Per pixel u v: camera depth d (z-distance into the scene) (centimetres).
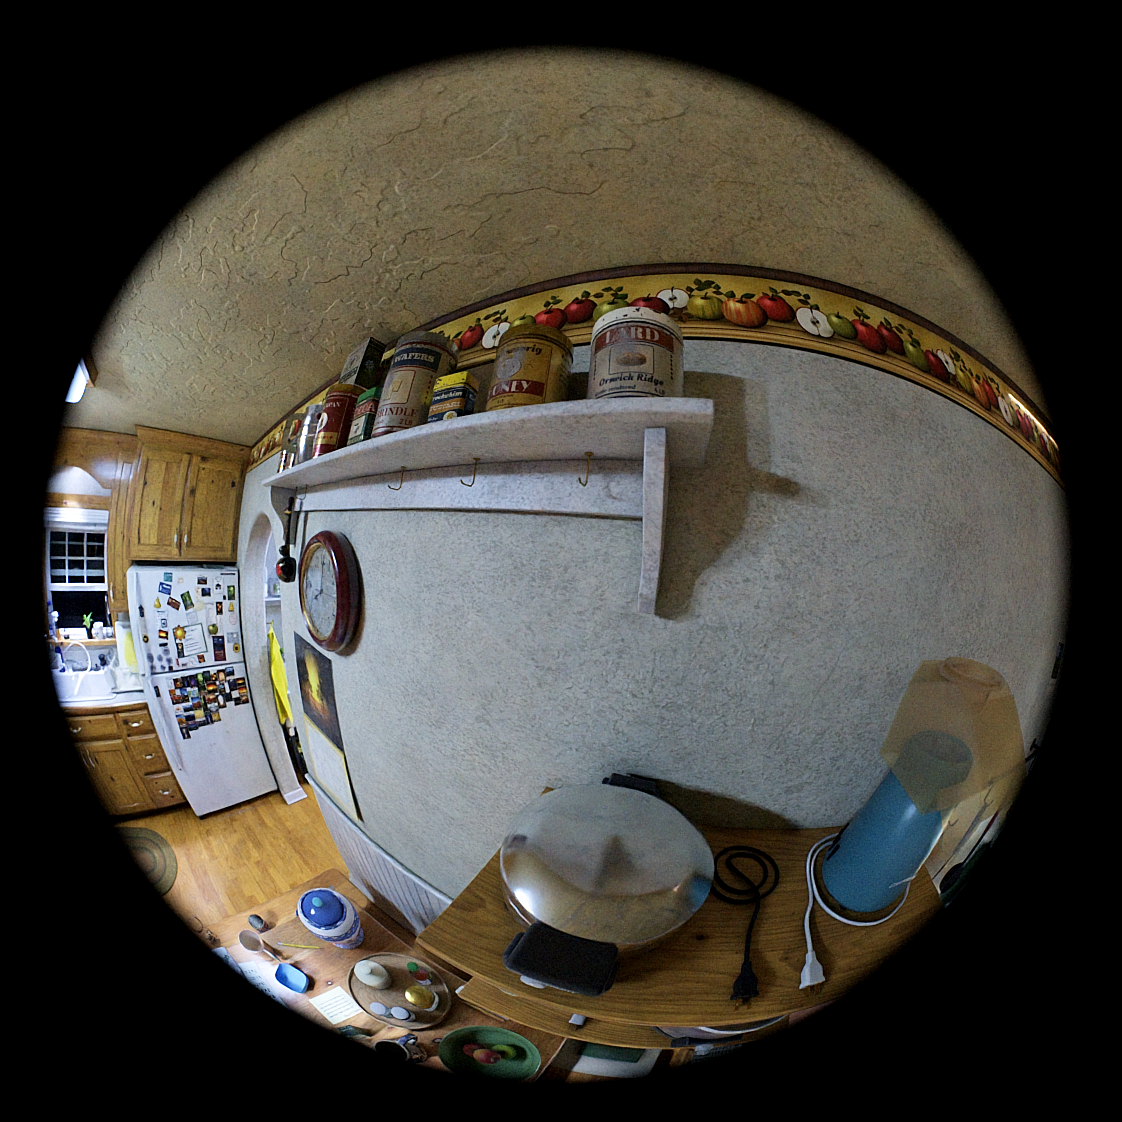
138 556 52.7
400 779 52.4
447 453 36.9
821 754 24.2
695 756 30.9
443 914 14.7
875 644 22.5
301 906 24.2
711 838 26.4
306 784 142.1
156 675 55.2
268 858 64.0
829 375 24.1
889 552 22.0
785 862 18.5
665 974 8.3
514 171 16.0
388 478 49.3
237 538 119.4
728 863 21.2
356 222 19.2
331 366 60.0
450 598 45.1
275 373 55.2
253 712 116.3
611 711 35.3
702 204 17.5
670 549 33.0
